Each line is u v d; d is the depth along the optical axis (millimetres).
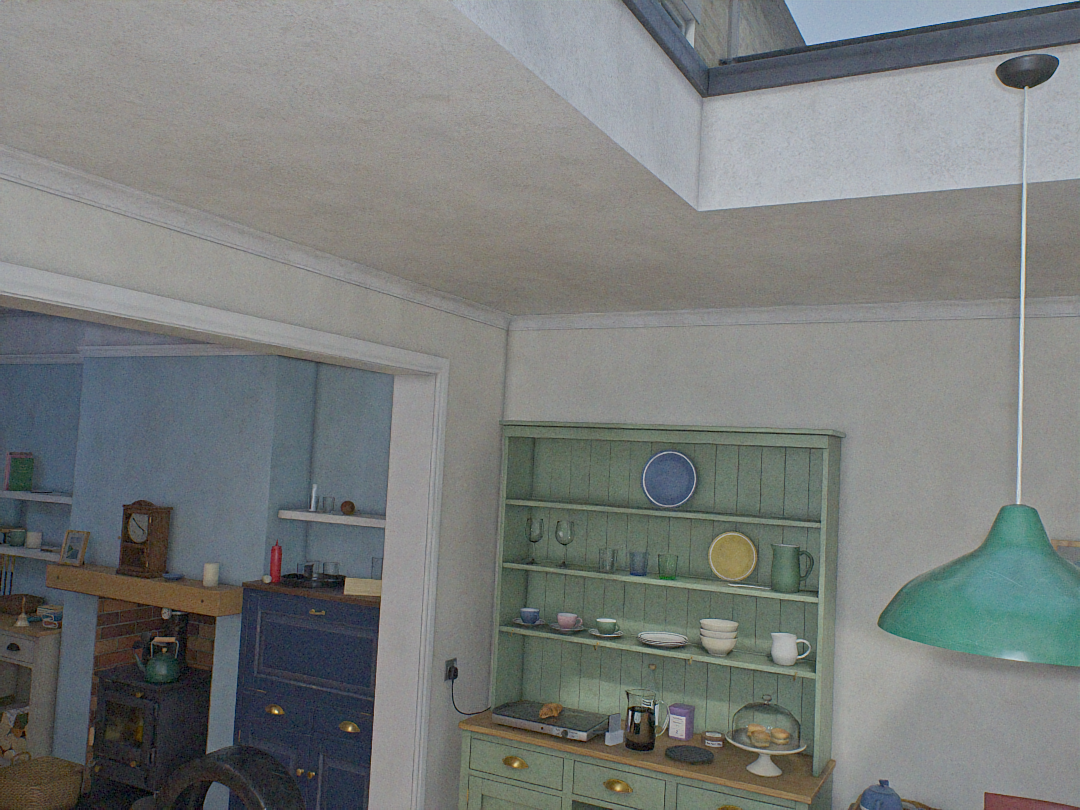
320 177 2250
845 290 3297
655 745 3534
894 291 3271
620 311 3989
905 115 2153
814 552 3555
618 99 1904
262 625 4344
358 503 4656
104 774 4744
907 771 3374
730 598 3694
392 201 2432
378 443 4626
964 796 3281
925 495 3418
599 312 4036
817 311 3633
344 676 4087
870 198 2193
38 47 1578
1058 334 3255
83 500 5194
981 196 2134
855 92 2211
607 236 2689
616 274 3222
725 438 3499
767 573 3633
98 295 2388
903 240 2564
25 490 5735
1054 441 3235
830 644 3425
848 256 2784
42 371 5940
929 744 3347
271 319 2964
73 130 1997
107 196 2411
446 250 2981
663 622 3817
